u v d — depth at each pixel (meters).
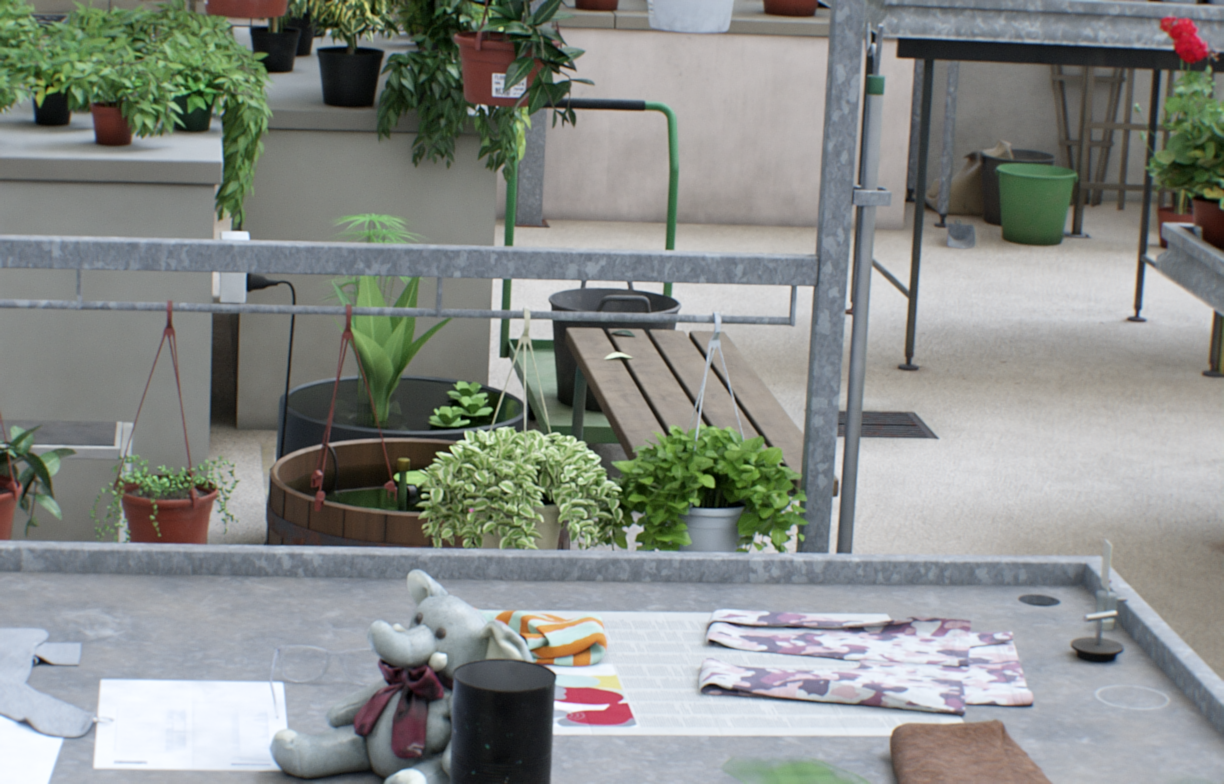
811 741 3.519
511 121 7.613
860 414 4.345
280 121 7.609
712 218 10.986
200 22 7.384
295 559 4.047
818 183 11.002
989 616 4.024
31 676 3.603
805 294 9.833
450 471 4.281
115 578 4.003
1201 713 3.672
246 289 6.512
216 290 9.457
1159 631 3.876
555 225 10.821
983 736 3.452
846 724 3.581
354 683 3.643
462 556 4.073
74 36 7.049
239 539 6.824
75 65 6.752
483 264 4.228
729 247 10.570
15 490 4.194
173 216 6.438
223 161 6.904
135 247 4.168
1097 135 11.889
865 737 3.541
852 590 4.112
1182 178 7.314
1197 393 8.714
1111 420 8.338
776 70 10.893
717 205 10.977
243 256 4.188
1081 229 11.134
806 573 4.133
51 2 10.533
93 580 3.989
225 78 6.746
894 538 7.088
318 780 3.320
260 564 4.043
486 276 4.233
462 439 6.525
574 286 9.778
